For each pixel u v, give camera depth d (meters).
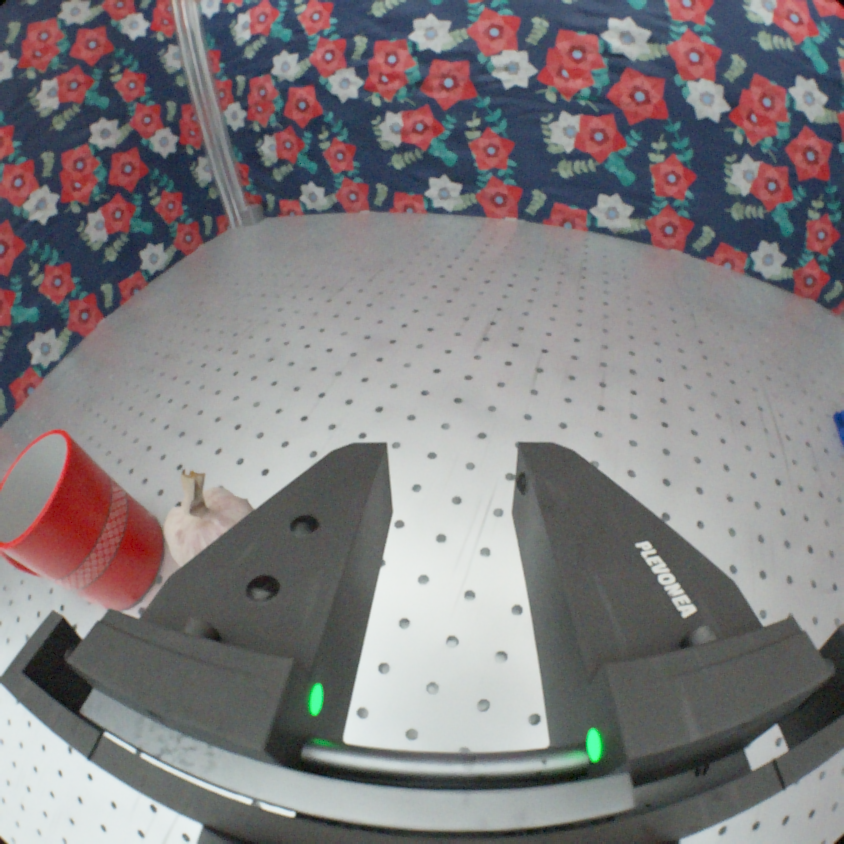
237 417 0.274
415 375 0.285
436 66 0.357
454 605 0.172
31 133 0.215
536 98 0.351
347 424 0.258
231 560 0.062
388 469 0.107
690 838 0.065
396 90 0.400
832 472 0.178
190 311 0.416
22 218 0.268
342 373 0.295
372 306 0.360
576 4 0.227
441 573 0.184
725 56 0.191
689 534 0.177
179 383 0.314
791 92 0.170
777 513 0.171
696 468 0.204
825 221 0.256
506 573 0.180
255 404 0.285
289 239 0.537
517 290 0.359
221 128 0.502
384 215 0.560
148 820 0.082
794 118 0.193
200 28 0.334
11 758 0.072
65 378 0.367
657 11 0.190
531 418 0.249
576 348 0.292
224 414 0.278
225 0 0.294
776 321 0.309
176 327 0.393
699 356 0.275
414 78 0.379
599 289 0.354
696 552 0.056
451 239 0.461
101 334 0.432
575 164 0.401
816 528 0.155
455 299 0.355
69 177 0.312
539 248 0.428
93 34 0.197
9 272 0.280
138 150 0.401
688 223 0.385
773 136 0.230
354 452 0.100
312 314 0.363
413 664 0.154
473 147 0.438
